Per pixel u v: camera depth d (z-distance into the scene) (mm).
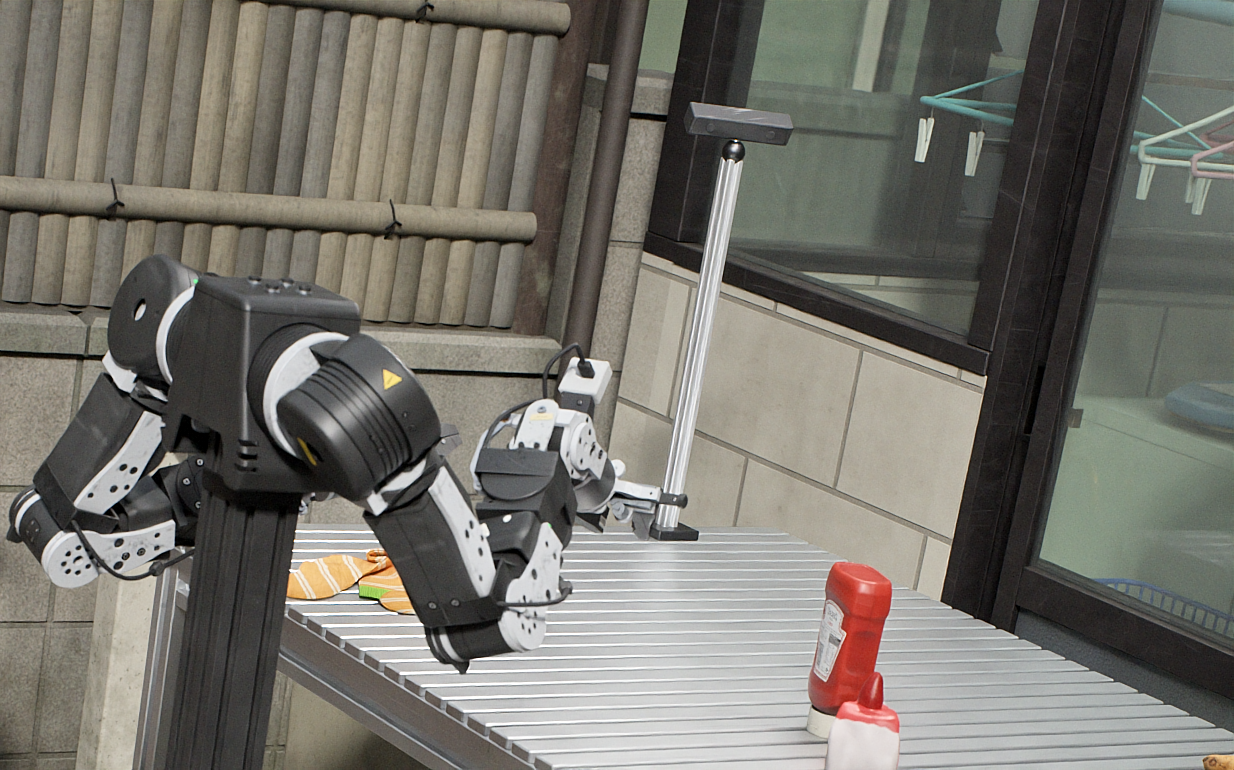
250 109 4558
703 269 3816
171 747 2743
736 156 3766
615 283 4945
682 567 3761
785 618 3600
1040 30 4025
